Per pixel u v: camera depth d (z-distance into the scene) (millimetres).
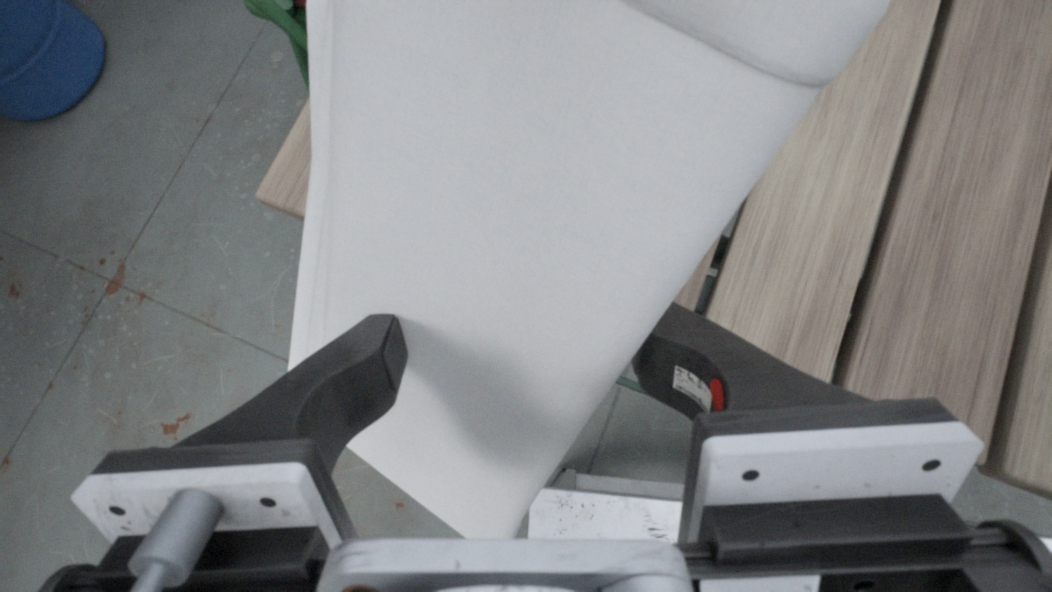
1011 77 266
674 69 81
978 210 251
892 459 83
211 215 1185
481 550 73
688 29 77
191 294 1138
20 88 1227
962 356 236
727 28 73
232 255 1149
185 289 1143
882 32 283
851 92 277
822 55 73
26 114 1294
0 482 1085
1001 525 87
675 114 84
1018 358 237
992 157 257
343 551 74
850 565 84
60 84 1270
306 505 92
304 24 700
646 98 85
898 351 240
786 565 85
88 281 1186
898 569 83
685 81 80
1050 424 224
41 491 1066
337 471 989
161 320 1131
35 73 1221
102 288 1176
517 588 64
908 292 246
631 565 71
